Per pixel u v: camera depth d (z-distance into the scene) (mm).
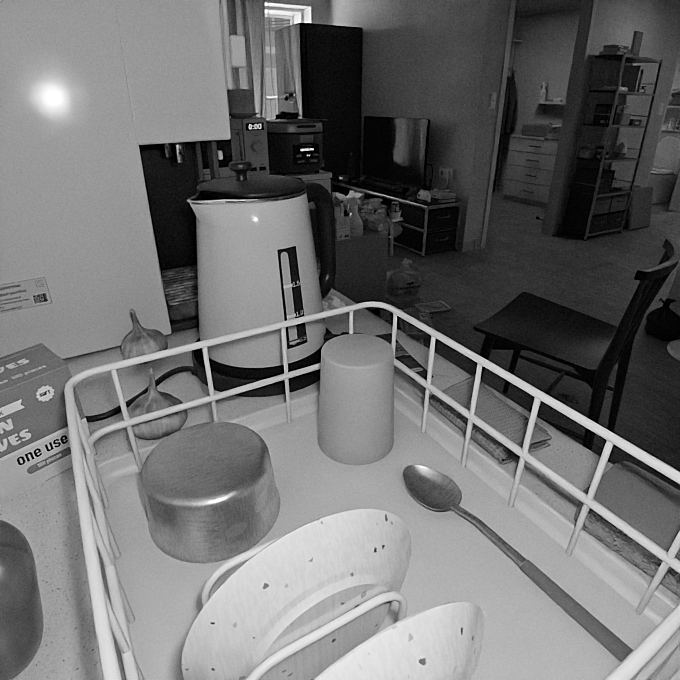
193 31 511
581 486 397
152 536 343
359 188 4407
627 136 4565
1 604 227
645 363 2300
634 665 159
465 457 408
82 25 456
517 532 349
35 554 333
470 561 327
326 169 4763
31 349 409
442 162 3927
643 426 1847
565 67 5400
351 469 412
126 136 521
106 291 580
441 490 386
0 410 354
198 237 486
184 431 372
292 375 447
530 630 281
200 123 557
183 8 496
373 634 238
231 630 189
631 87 3977
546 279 3395
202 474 329
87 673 261
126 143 524
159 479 324
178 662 264
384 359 385
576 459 427
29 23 433
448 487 385
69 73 468
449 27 3481
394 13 3947
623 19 3868
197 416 489
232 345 506
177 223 802
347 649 230
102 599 184
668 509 331
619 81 3711
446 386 540
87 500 232
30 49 442
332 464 417
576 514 357
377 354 393
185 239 821
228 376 531
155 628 282
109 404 507
